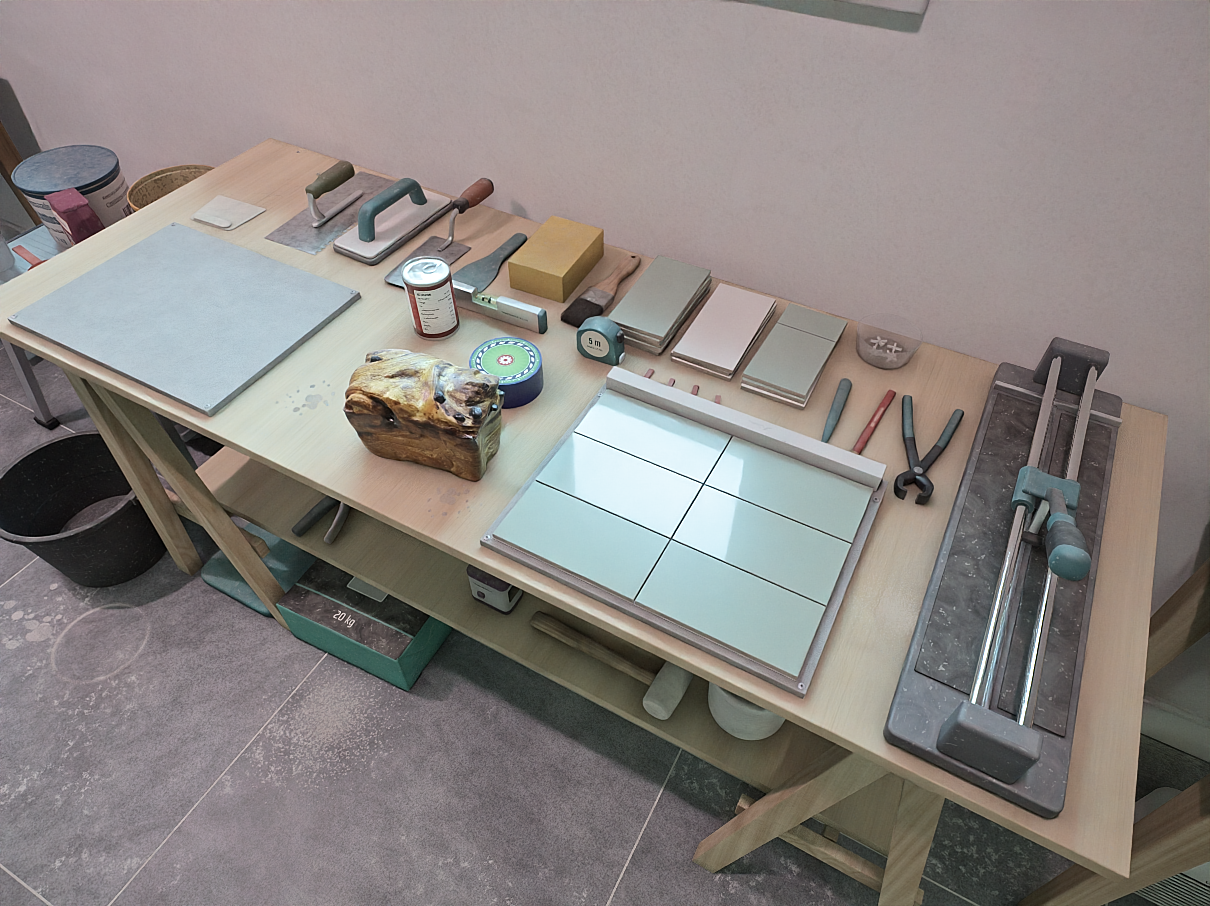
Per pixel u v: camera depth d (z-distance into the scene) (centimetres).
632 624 91.0
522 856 148.0
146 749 161.3
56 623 180.5
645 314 123.6
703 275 130.7
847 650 89.0
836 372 120.6
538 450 109.3
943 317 124.6
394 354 103.1
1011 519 98.0
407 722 165.1
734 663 87.1
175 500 169.8
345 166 146.8
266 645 176.9
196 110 180.9
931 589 91.4
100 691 169.6
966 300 120.9
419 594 151.3
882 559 97.4
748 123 118.7
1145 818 109.1
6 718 165.7
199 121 183.0
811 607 90.2
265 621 181.0
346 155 166.5
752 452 106.3
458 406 97.0
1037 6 92.6
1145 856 107.2
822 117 112.8
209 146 187.6
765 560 94.5
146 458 155.0
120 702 167.9
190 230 143.2
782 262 132.0
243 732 163.6
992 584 91.6
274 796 155.1
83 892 144.1
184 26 164.3
